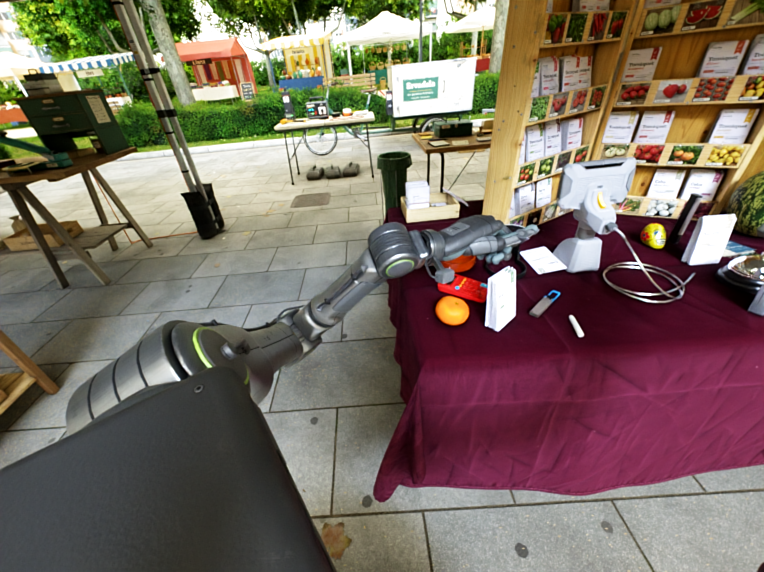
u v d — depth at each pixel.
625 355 0.594
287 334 0.593
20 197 2.055
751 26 0.774
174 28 19.897
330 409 1.360
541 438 0.729
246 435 0.146
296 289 2.150
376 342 1.670
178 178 5.101
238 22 28.671
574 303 0.706
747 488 0.998
